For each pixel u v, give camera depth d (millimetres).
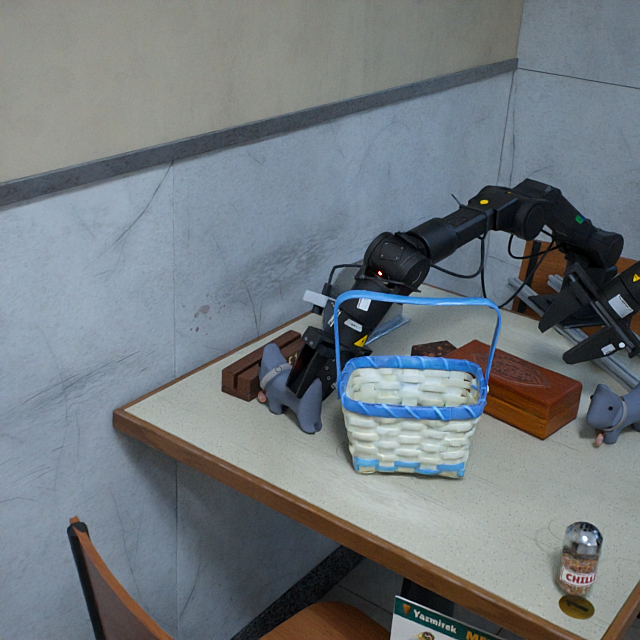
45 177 1107
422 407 1132
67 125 1120
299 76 1454
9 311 1135
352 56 1553
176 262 1355
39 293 1164
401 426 1150
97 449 1339
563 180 2080
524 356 1541
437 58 1781
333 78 1529
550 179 2097
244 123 1382
